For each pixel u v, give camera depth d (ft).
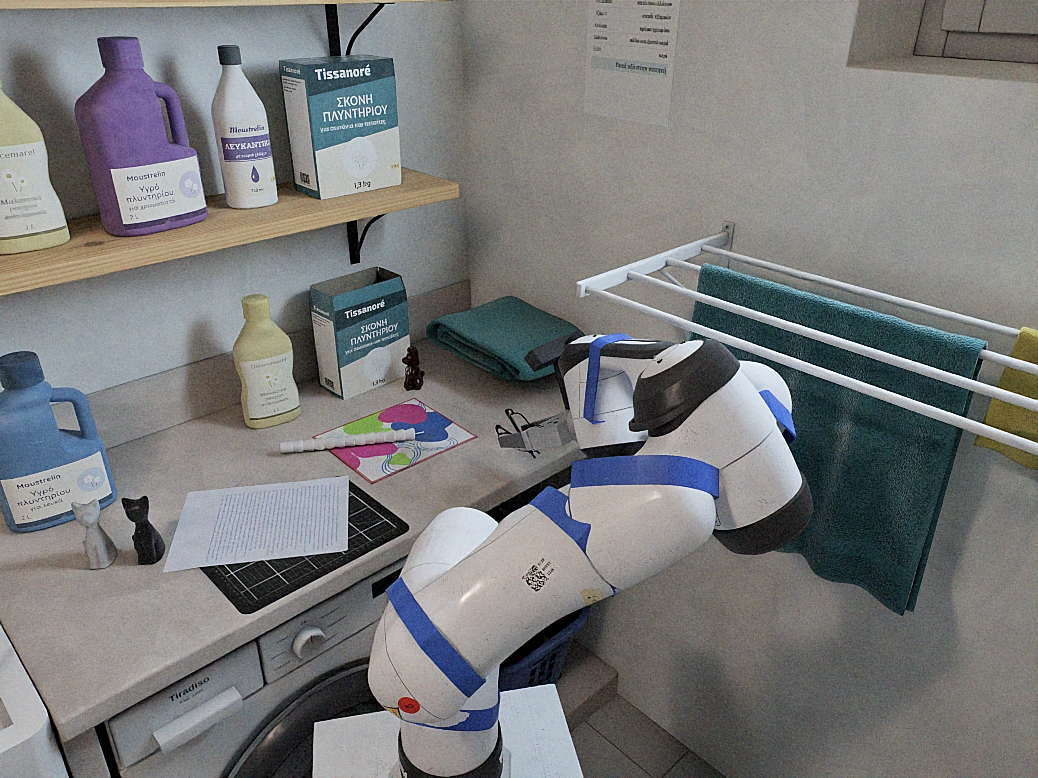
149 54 4.538
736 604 5.744
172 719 3.836
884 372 3.689
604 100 5.160
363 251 5.972
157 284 5.009
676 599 6.189
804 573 5.215
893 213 4.081
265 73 5.017
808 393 3.986
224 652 3.778
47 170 3.999
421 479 4.854
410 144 5.931
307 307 5.808
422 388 5.886
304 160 4.944
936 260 4.004
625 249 5.432
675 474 2.279
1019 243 3.721
